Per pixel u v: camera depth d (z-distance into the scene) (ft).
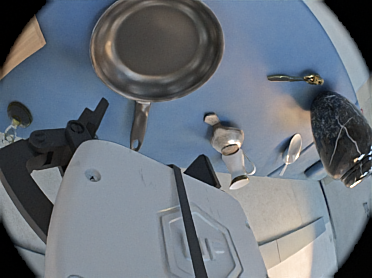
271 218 2.853
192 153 1.814
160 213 0.188
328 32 2.290
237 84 1.162
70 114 1.154
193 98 1.230
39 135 0.202
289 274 2.242
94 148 0.194
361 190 6.537
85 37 0.726
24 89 0.838
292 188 3.777
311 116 1.315
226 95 1.238
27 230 1.084
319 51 0.897
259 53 0.957
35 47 0.600
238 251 0.212
